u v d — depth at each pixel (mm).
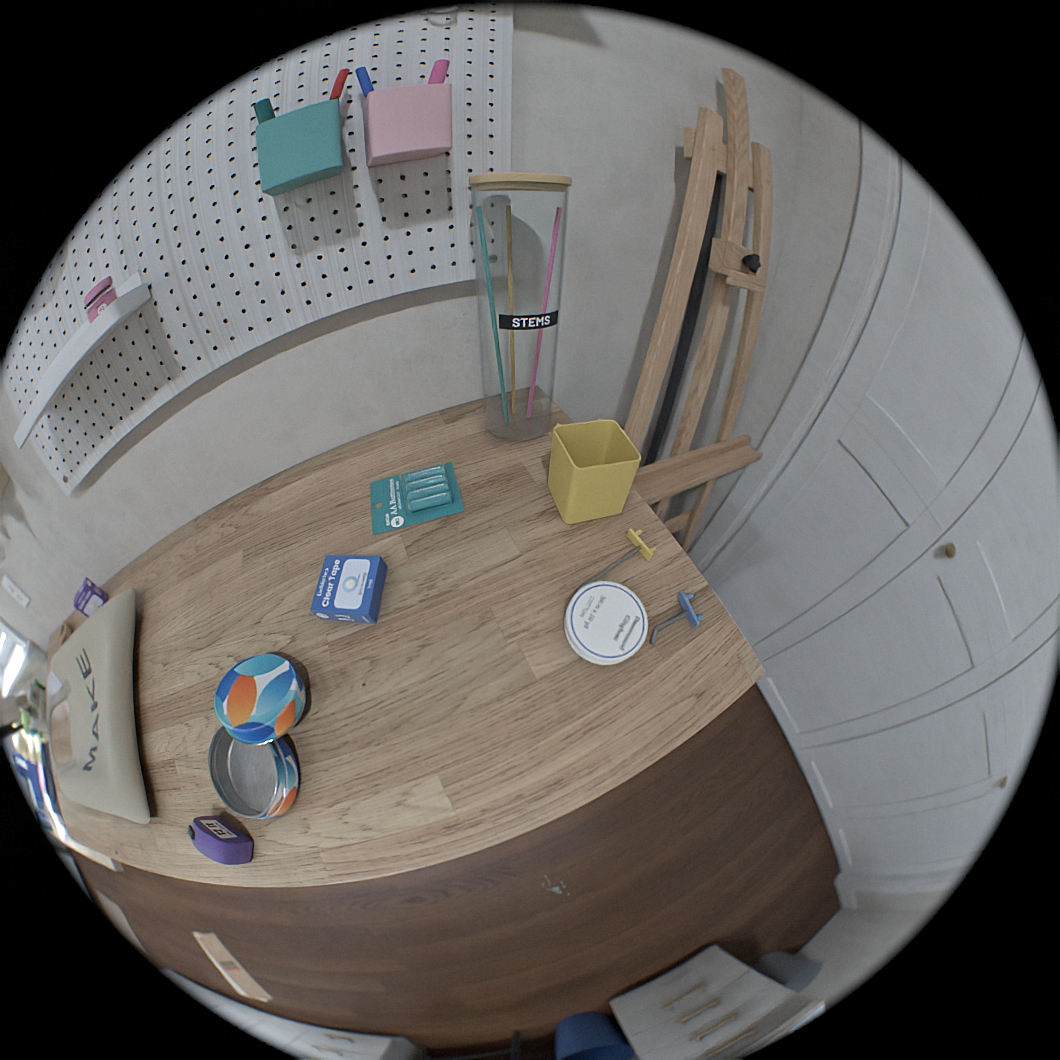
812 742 840
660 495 650
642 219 336
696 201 255
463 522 391
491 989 479
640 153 227
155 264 106
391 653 309
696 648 313
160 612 309
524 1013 388
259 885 156
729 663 302
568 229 332
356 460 450
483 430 480
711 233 343
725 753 991
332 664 300
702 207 264
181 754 217
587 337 509
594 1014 353
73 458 158
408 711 281
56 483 150
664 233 363
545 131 187
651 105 138
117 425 200
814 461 659
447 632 322
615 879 768
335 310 297
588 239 353
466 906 714
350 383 404
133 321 134
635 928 637
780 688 998
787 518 818
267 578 347
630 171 257
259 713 220
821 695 802
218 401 307
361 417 456
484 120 152
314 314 287
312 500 411
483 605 338
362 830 216
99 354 118
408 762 256
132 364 170
